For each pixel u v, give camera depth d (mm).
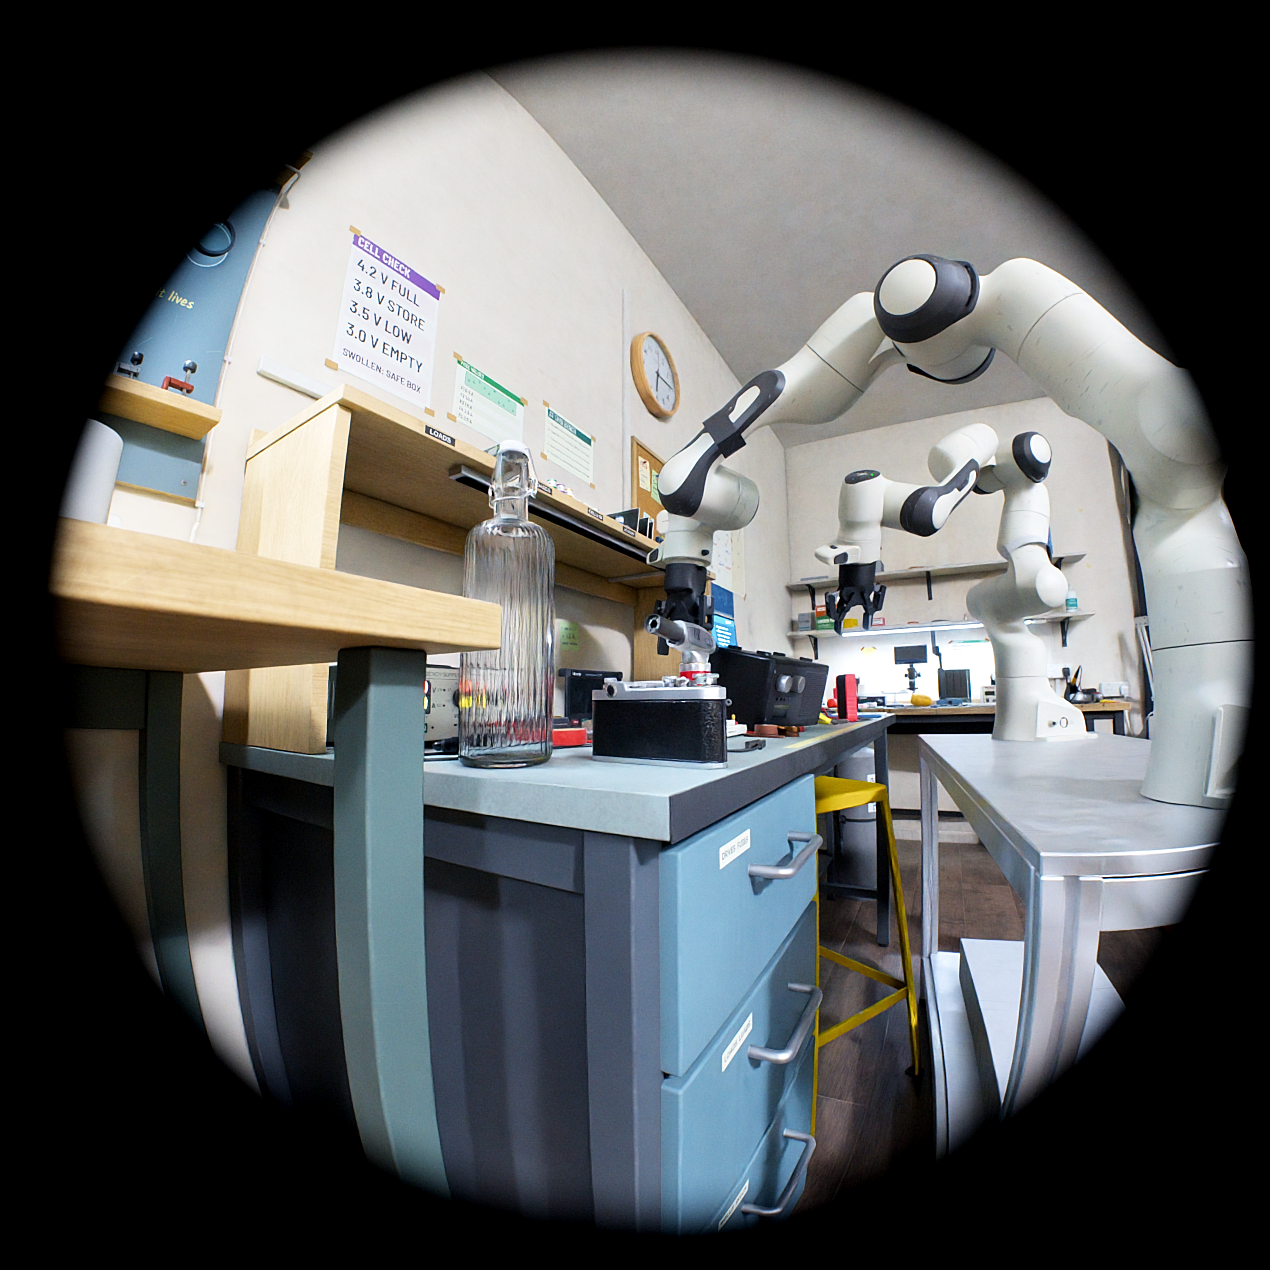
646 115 1330
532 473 1271
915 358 620
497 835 386
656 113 1323
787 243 1833
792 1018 557
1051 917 300
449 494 852
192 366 586
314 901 553
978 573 2878
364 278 877
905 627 2859
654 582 1516
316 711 531
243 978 587
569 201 1469
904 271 540
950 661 2913
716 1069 374
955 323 552
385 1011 279
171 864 530
